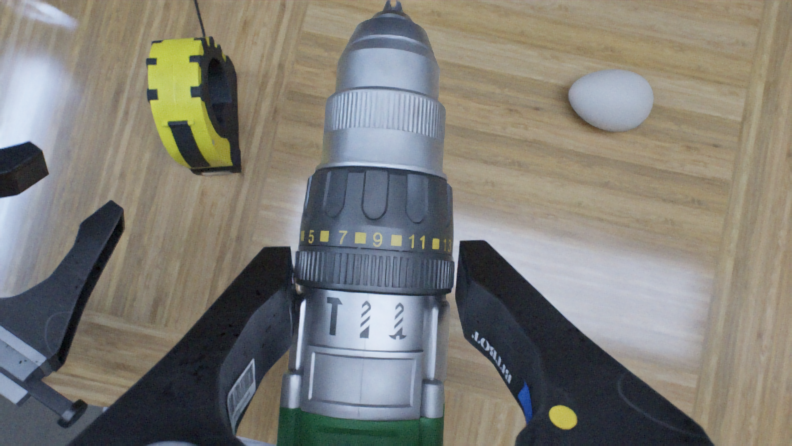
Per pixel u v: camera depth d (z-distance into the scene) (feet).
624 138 1.291
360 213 0.542
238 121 1.301
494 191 1.282
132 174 1.292
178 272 1.271
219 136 1.158
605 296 1.259
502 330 0.503
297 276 0.579
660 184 1.281
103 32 1.322
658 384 1.242
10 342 0.801
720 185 1.280
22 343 0.806
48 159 1.296
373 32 0.600
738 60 1.305
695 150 1.287
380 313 0.531
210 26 1.322
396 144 0.567
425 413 0.534
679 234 1.271
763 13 1.314
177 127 1.071
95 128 1.302
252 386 0.494
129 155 1.296
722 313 1.254
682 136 1.290
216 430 0.378
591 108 1.192
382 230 0.538
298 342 0.565
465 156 1.290
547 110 1.298
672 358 1.247
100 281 1.271
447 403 1.241
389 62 0.584
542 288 1.262
